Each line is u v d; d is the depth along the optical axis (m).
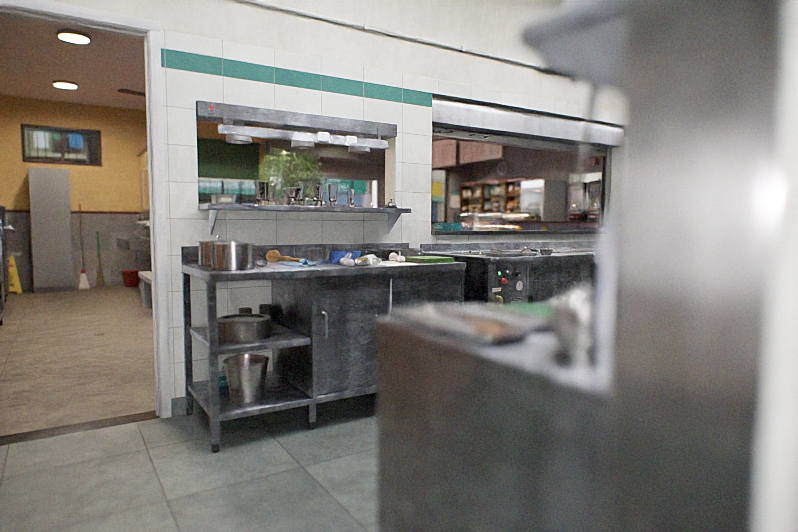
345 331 2.864
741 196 0.507
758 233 0.496
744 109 0.502
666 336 0.575
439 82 3.801
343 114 3.424
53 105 8.493
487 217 12.265
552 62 0.825
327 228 3.423
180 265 2.967
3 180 8.224
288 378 3.056
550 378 0.833
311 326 2.744
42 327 5.506
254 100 3.117
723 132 0.518
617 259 0.622
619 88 0.729
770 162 0.485
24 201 8.384
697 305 0.546
